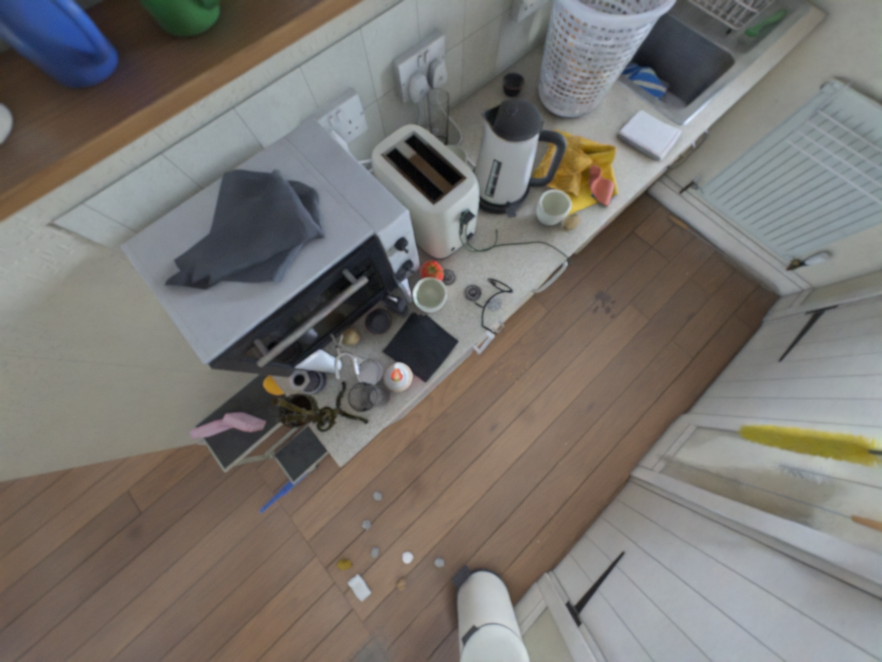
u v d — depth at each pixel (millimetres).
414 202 611
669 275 1731
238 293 487
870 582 643
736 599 790
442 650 1301
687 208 1754
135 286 641
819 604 674
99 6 355
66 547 1410
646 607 940
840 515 766
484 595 1192
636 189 832
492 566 1378
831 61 1060
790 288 1630
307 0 355
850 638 606
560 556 1390
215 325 473
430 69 710
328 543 1405
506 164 668
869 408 915
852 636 606
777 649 667
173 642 1316
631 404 1553
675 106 1119
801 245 1437
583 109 850
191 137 513
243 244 498
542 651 1085
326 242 509
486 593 1203
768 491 875
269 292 487
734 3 982
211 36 341
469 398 1566
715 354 1614
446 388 1580
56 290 546
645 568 1043
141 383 861
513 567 1376
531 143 632
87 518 1440
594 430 1522
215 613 1341
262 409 1106
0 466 739
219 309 480
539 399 1562
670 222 1818
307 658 1298
